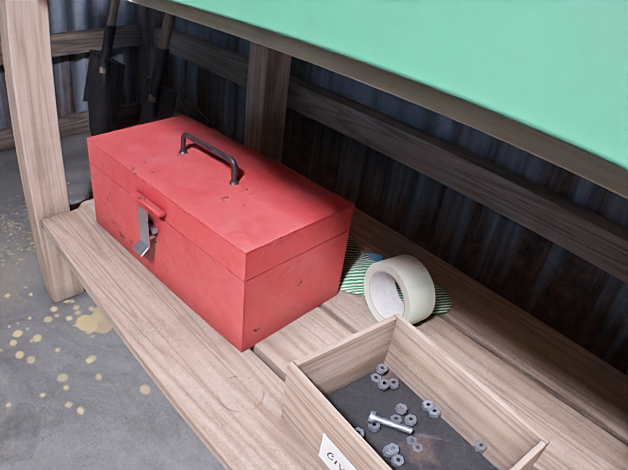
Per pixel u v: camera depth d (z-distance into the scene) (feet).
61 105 5.456
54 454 2.339
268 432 1.900
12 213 4.095
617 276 2.582
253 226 2.094
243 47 4.655
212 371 2.123
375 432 1.858
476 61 0.550
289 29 0.755
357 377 2.126
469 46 0.550
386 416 1.928
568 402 2.197
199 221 2.091
